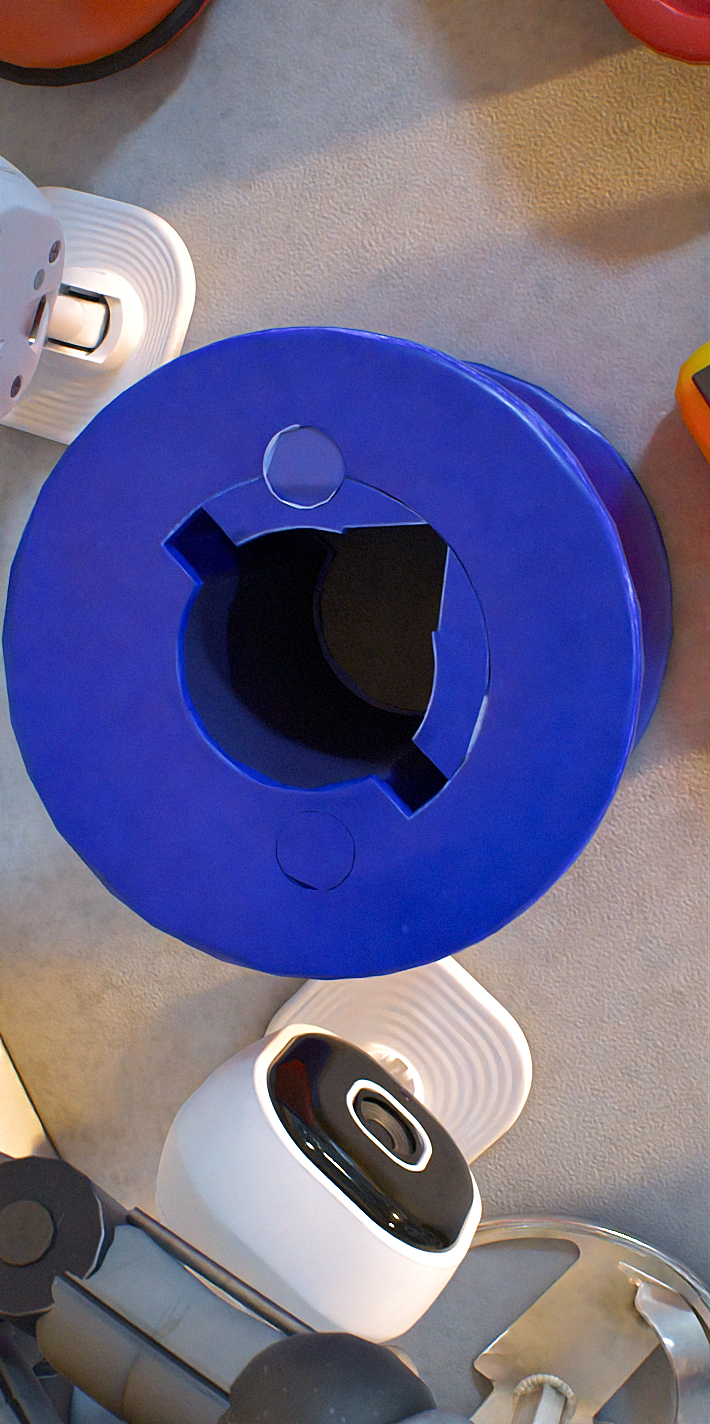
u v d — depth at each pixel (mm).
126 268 317
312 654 315
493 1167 334
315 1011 332
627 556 304
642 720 308
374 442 234
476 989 324
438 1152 273
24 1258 157
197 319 320
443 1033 326
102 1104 352
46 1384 205
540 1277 335
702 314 298
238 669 274
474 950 327
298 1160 249
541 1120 330
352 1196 250
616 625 230
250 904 249
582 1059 326
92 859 254
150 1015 346
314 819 245
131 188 319
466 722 238
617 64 294
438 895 242
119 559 246
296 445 237
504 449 230
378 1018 329
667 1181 326
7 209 249
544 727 235
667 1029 321
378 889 244
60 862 345
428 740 239
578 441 302
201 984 342
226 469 240
